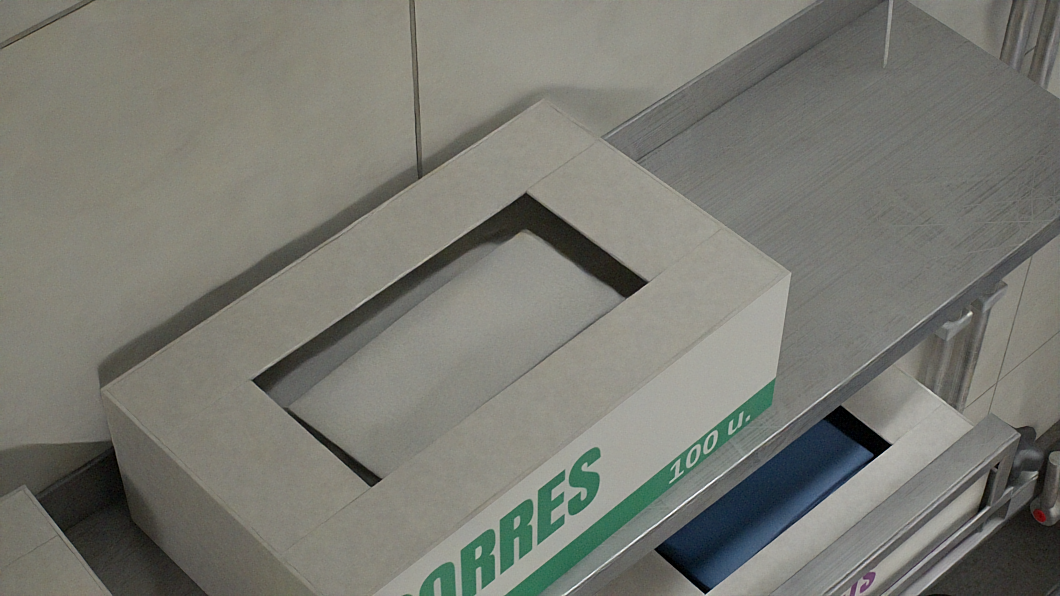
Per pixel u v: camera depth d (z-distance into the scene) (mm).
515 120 917
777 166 1027
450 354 839
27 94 715
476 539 782
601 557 866
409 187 888
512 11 888
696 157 1031
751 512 1154
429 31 855
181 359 821
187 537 828
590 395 810
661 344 828
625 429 824
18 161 731
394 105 868
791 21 1057
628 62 976
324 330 877
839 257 985
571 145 906
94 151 756
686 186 1017
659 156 1031
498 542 797
